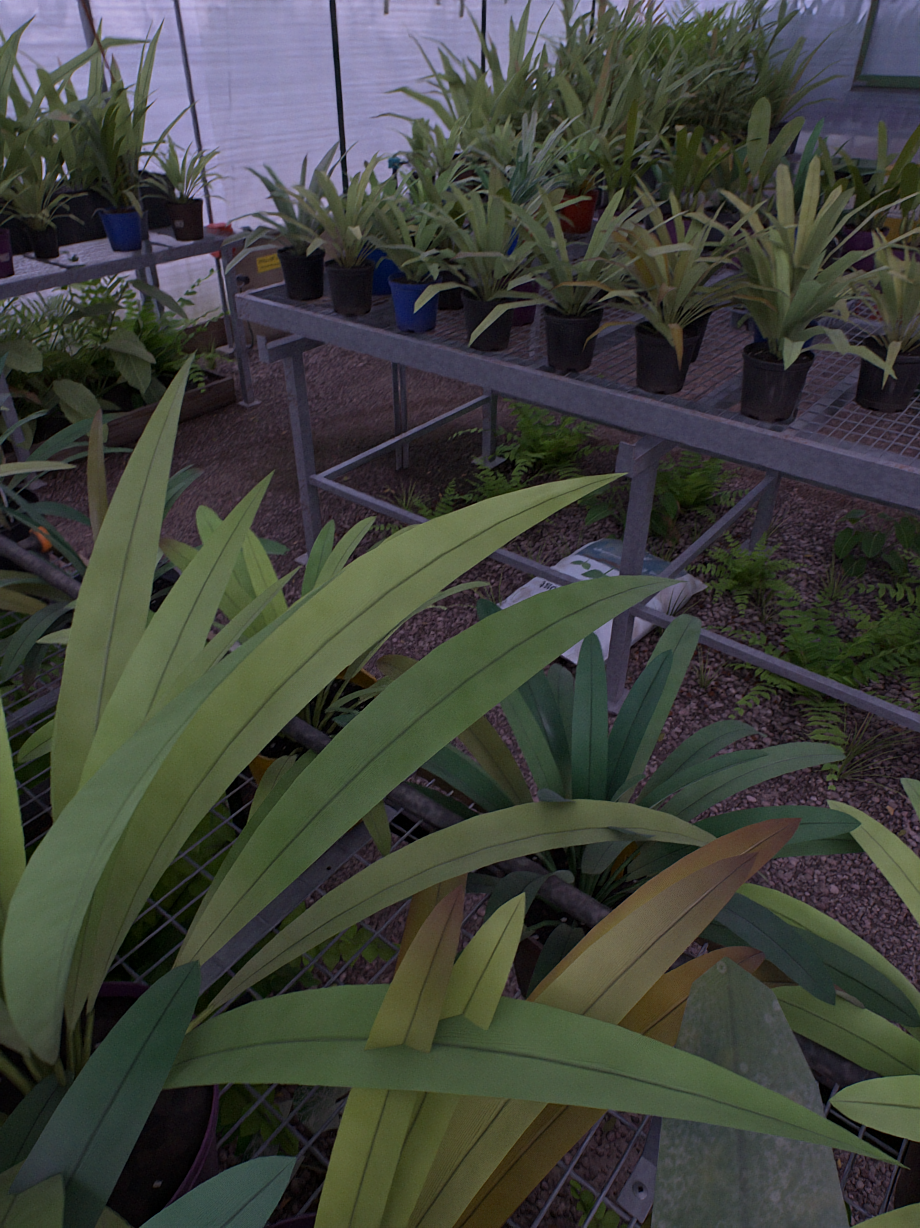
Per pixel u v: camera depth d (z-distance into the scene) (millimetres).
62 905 281
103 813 235
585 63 4463
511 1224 546
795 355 1306
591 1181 1265
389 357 2004
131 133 3266
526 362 2012
